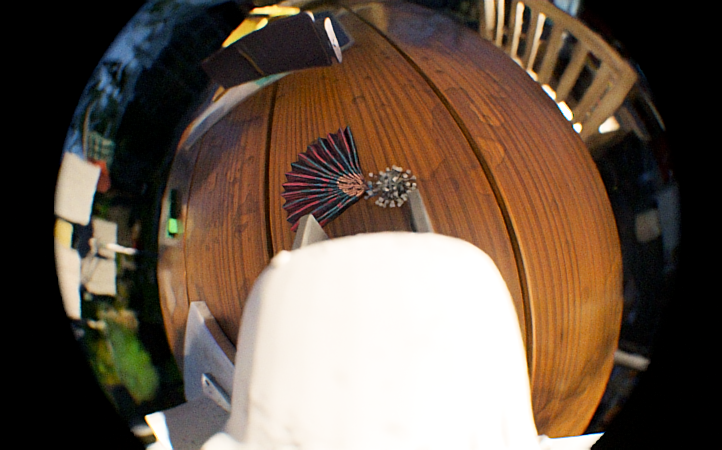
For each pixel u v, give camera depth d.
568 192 0.064
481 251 0.072
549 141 0.072
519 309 0.061
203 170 0.132
